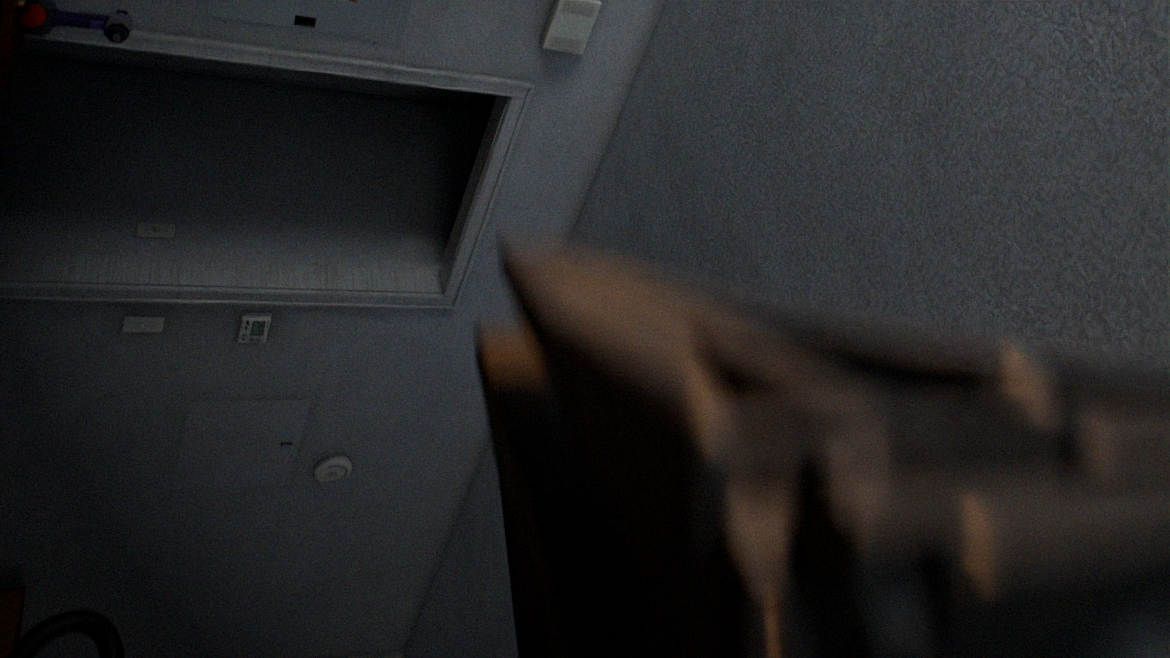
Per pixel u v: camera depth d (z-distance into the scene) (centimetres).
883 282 227.5
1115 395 15.8
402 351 399.4
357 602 483.0
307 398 396.7
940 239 213.3
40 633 144.7
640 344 15.6
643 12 346.6
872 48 242.1
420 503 456.6
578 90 356.1
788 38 275.2
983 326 199.5
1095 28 184.9
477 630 427.8
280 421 398.9
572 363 14.1
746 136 287.9
